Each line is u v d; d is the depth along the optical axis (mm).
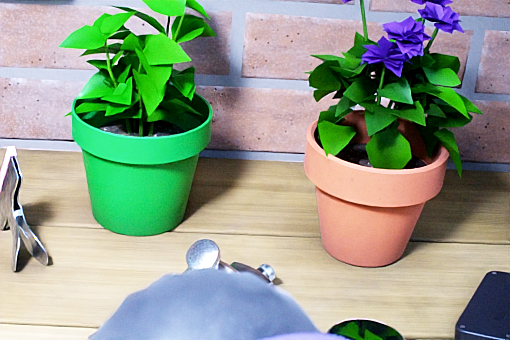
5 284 829
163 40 826
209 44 1003
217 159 1046
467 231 959
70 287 833
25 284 831
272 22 995
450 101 816
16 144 1041
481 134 1060
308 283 865
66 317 798
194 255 772
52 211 933
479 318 814
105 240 898
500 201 1015
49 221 918
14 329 779
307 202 984
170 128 920
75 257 871
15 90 1011
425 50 829
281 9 992
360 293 858
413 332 816
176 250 894
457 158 851
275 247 910
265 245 912
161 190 884
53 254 873
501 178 1058
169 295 310
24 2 976
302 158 1065
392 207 851
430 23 1006
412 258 911
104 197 893
